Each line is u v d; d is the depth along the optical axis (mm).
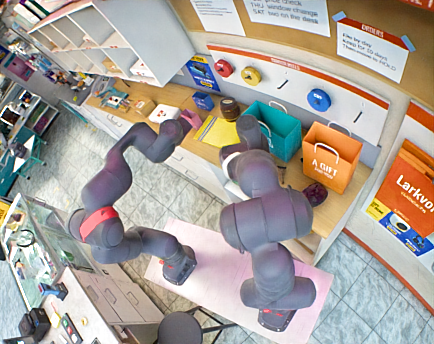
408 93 356
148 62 862
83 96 1984
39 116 3728
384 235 1096
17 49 2202
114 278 2026
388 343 1261
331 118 730
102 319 1309
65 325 1411
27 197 2141
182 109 1318
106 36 871
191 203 2215
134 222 2503
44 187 3574
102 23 804
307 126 909
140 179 2570
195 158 1379
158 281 1372
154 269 1398
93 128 3231
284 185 970
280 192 483
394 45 269
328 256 1584
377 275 1380
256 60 731
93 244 715
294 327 995
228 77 970
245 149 742
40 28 965
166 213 2330
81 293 1419
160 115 1333
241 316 1121
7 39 2213
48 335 1522
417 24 175
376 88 451
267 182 492
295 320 998
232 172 646
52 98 3980
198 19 683
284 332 1013
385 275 1348
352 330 1417
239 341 1810
